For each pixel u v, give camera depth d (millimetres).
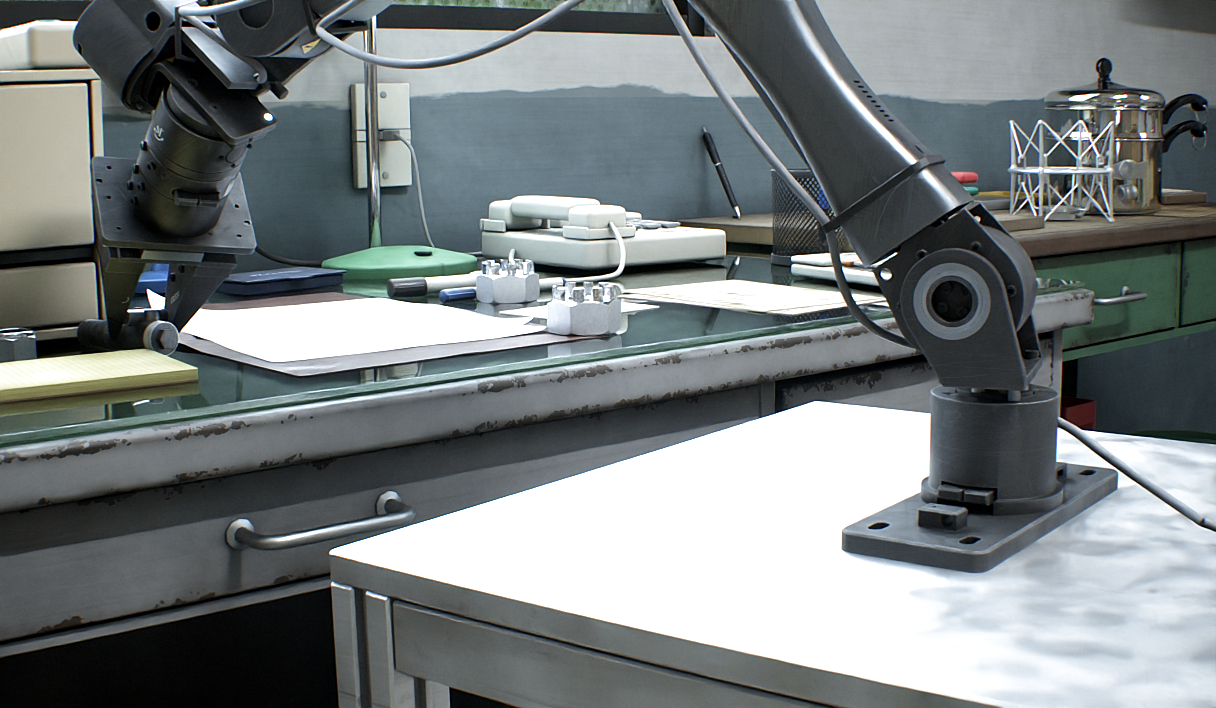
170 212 922
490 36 1751
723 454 909
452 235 1747
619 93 1882
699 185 1984
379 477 907
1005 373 700
